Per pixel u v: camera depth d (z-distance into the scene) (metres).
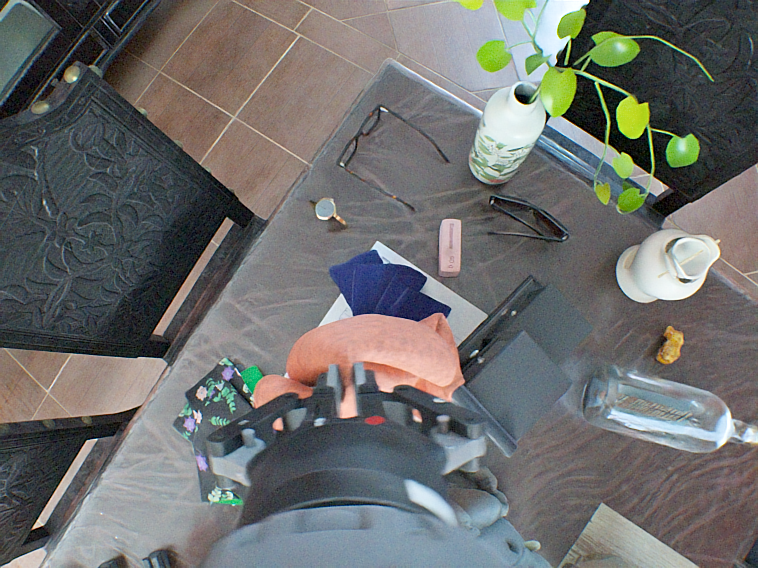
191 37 1.741
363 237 0.771
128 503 0.732
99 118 0.601
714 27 0.606
